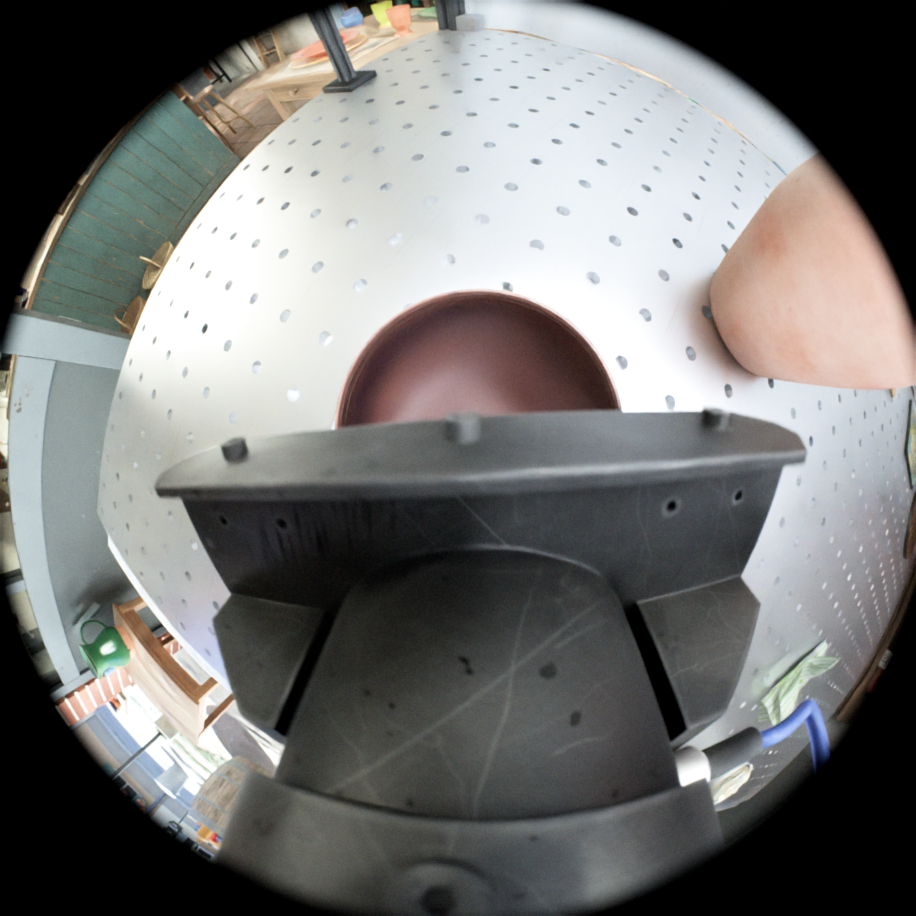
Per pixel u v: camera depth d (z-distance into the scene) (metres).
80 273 0.586
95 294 0.780
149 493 0.243
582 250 0.198
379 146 0.201
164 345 0.230
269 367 0.221
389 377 0.189
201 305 0.224
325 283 0.214
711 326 0.193
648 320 0.204
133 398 0.238
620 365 0.214
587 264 0.199
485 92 0.186
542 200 0.197
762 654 0.205
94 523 0.399
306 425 0.222
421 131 0.197
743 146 0.155
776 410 0.192
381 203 0.206
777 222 0.076
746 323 0.147
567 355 0.173
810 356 0.101
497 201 0.200
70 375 0.238
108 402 0.361
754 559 0.202
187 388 0.229
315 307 0.215
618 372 0.204
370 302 0.212
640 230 0.192
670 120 0.168
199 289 0.223
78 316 0.726
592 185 0.191
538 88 0.180
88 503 0.370
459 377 0.203
